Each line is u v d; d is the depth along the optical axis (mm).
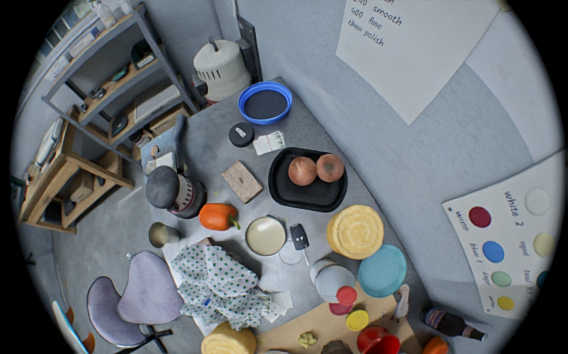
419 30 141
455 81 140
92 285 504
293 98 592
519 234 96
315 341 312
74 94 685
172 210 355
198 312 305
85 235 1200
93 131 1007
